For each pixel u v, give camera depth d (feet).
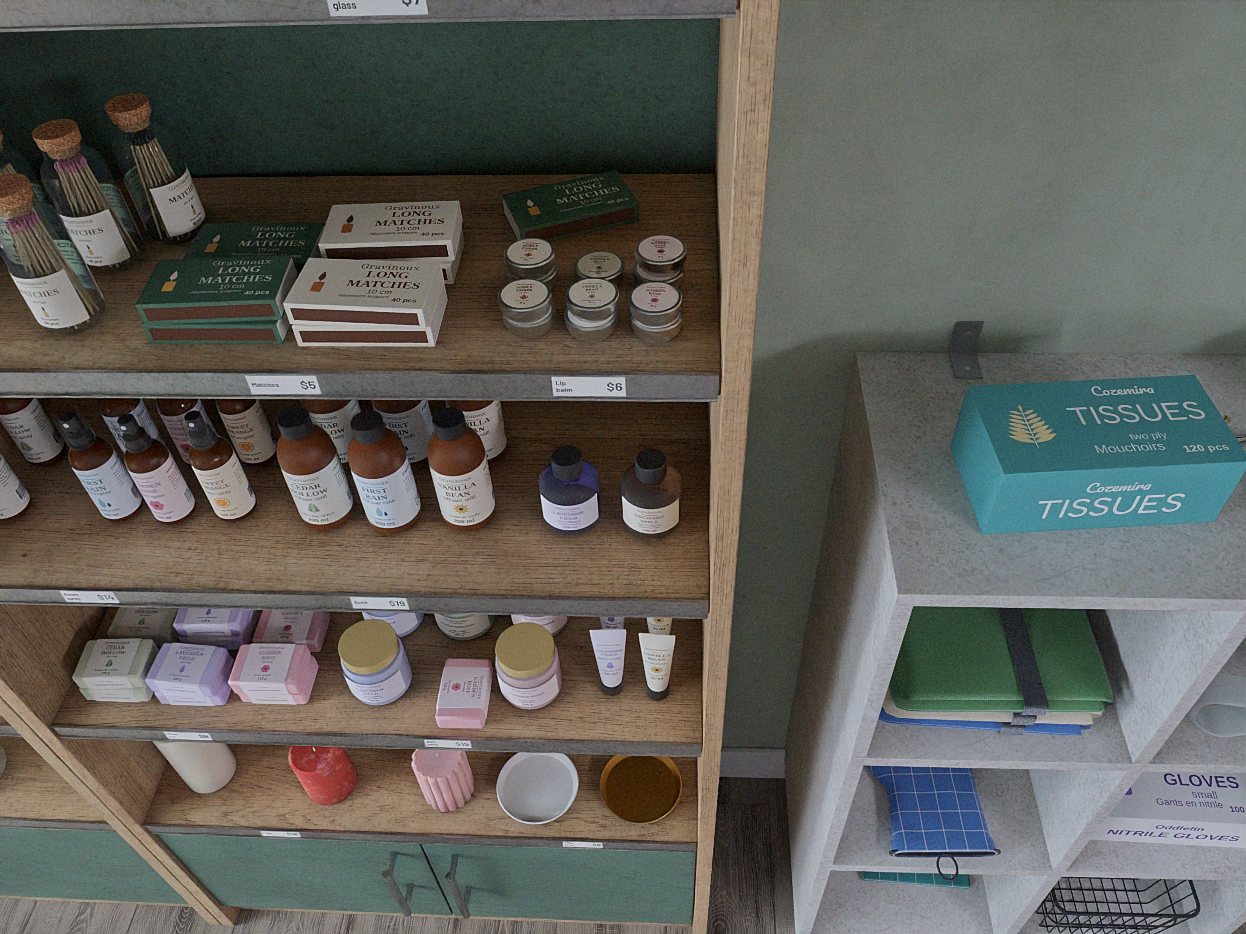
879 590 3.198
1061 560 2.999
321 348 2.557
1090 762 3.649
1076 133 3.020
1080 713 3.665
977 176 3.143
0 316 2.700
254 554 3.324
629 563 3.248
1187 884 5.217
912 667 3.718
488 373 2.455
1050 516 3.024
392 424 3.385
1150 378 3.134
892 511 3.155
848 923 5.269
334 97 3.004
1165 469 2.887
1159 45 2.812
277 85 2.983
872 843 4.516
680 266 2.623
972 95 2.949
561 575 3.223
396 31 2.847
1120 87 2.908
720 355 2.488
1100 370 3.579
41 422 3.528
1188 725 3.736
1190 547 3.016
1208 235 3.259
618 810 4.637
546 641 3.839
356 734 3.900
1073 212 3.221
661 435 3.650
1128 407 3.048
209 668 3.935
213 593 3.208
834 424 3.974
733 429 2.544
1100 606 2.932
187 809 4.719
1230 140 3.011
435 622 4.264
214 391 2.550
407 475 3.226
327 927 5.649
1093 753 3.673
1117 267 3.368
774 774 6.139
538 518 3.393
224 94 3.012
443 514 3.328
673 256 2.592
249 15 1.831
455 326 2.601
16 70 2.981
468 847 4.697
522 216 2.832
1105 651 3.890
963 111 2.987
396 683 3.919
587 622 4.239
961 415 3.208
